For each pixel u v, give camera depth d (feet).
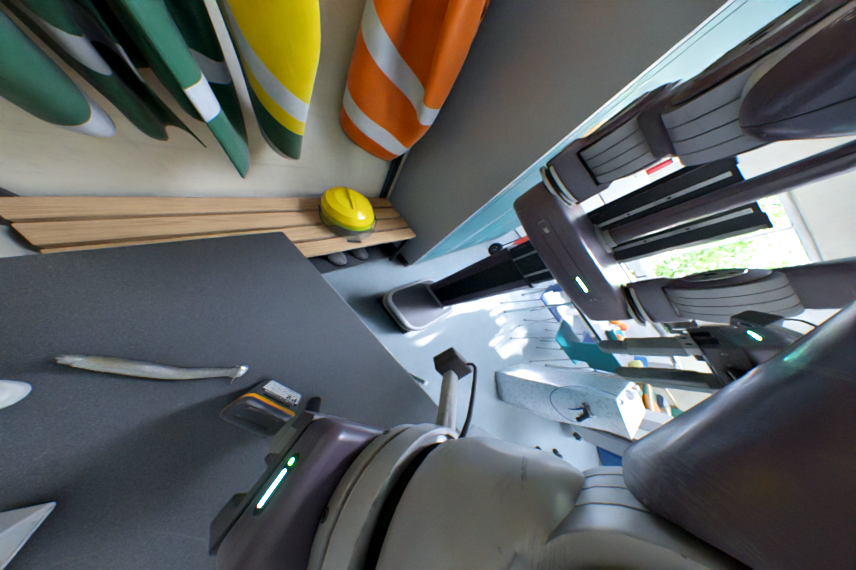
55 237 1.293
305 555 0.182
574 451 5.895
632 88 1.240
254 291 0.741
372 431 0.285
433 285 3.648
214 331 0.643
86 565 0.413
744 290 0.789
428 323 3.538
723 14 0.951
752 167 5.396
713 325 7.957
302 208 2.344
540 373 4.639
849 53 0.269
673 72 1.275
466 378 4.506
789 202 5.451
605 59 1.177
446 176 2.383
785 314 0.766
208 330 0.636
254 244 0.795
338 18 1.184
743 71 0.395
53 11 0.648
